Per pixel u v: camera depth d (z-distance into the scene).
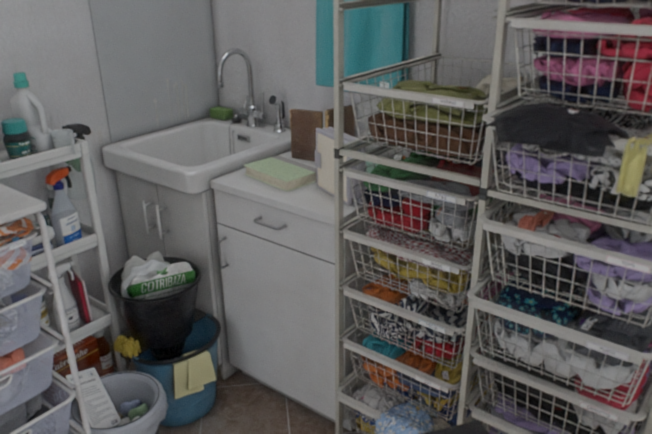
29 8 2.015
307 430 2.196
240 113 2.604
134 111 2.427
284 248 1.993
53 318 2.238
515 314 1.319
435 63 1.948
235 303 2.263
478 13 1.902
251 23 2.496
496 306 1.349
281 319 2.125
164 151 2.528
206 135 2.682
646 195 1.096
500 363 1.461
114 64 2.307
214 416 2.267
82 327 2.130
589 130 1.057
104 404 1.934
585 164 1.138
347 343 1.856
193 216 2.189
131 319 2.060
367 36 2.083
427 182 1.590
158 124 2.534
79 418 1.880
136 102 2.424
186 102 2.622
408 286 1.681
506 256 1.552
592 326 1.333
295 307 2.057
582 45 1.129
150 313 2.024
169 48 2.485
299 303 2.037
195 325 2.357
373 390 1.974
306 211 1.858
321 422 2.233
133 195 2.390
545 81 1.260
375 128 1.572
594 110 1.399
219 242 2.143
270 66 2.509
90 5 2.175
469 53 1.963
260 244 2.062
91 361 2.268
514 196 1.323
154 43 2.423
